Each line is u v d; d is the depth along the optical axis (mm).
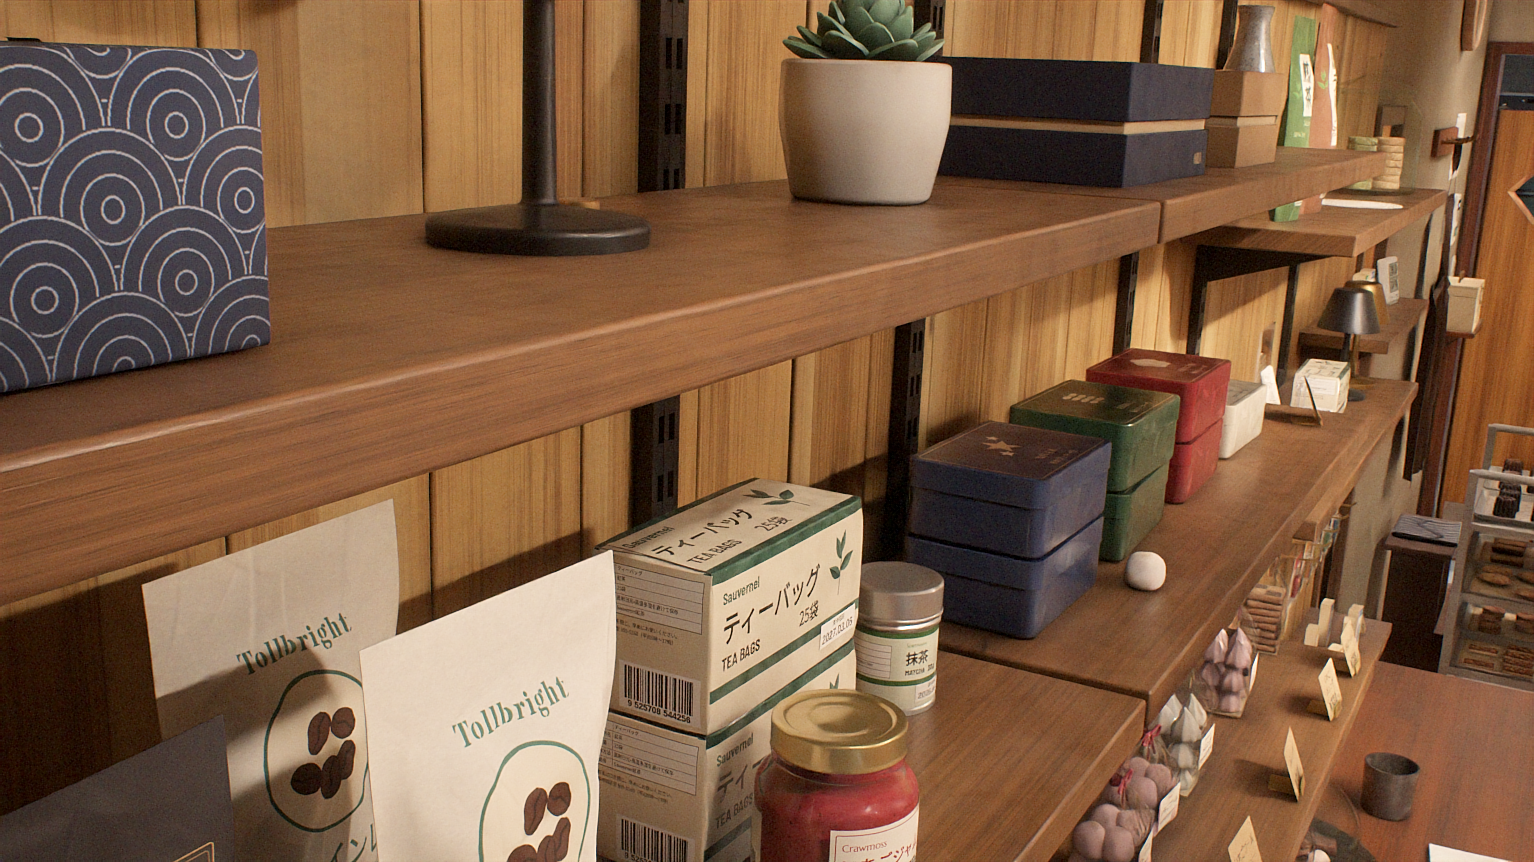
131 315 273
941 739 769
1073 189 833
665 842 620
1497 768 2162
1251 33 1387
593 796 451
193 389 267
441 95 601
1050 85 866
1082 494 947
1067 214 677
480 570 670
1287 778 1323
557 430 339
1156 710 855
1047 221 640
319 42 541
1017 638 911
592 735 452
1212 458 1288
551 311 364
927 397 1105
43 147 253
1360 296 2236
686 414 806
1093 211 698
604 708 473
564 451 713
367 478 286
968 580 917
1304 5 2129
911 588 786
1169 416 1115
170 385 269
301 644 472
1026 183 867
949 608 928
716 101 784
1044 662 875
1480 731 2285
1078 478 931
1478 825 1991
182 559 522
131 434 238
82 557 233
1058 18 1230
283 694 462
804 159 685
